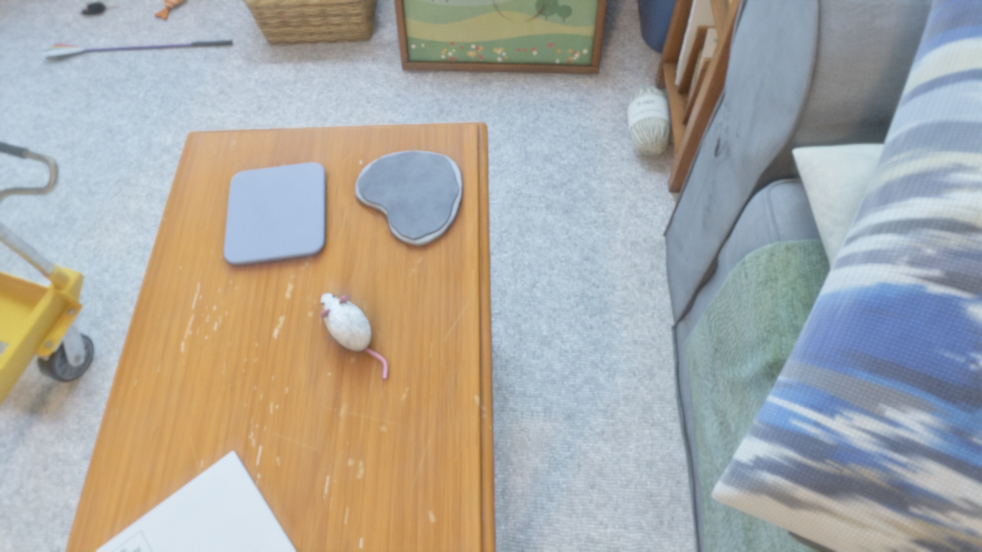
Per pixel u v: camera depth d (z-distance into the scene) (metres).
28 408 0.965
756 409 0.551
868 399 0.336
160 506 0.435
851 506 0.340
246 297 0.522
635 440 0.928
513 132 1.241
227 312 0.515
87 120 1.281
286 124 1.263
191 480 0.446
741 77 0.711
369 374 0.486
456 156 0.596
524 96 1.291
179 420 0.469
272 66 1.352
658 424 0.939
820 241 0.556
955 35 0.383
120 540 0.423
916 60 0.414
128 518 0.433
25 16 1.465
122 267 1.096
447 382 0.481
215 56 1.372
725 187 0.760
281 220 0.552
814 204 0.532
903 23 0.532
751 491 0.371
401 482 0.444
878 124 0.569
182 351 0.498
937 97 0.370
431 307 0.514
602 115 1.261
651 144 1.149
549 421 0.945
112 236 1.130
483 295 0.525
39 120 1.285
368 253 0.542
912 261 0.333
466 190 0.575
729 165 0.745
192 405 0.474
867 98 0.551
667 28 1.273
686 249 0.933
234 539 0.423
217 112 1.284
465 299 0.518
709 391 0.679
